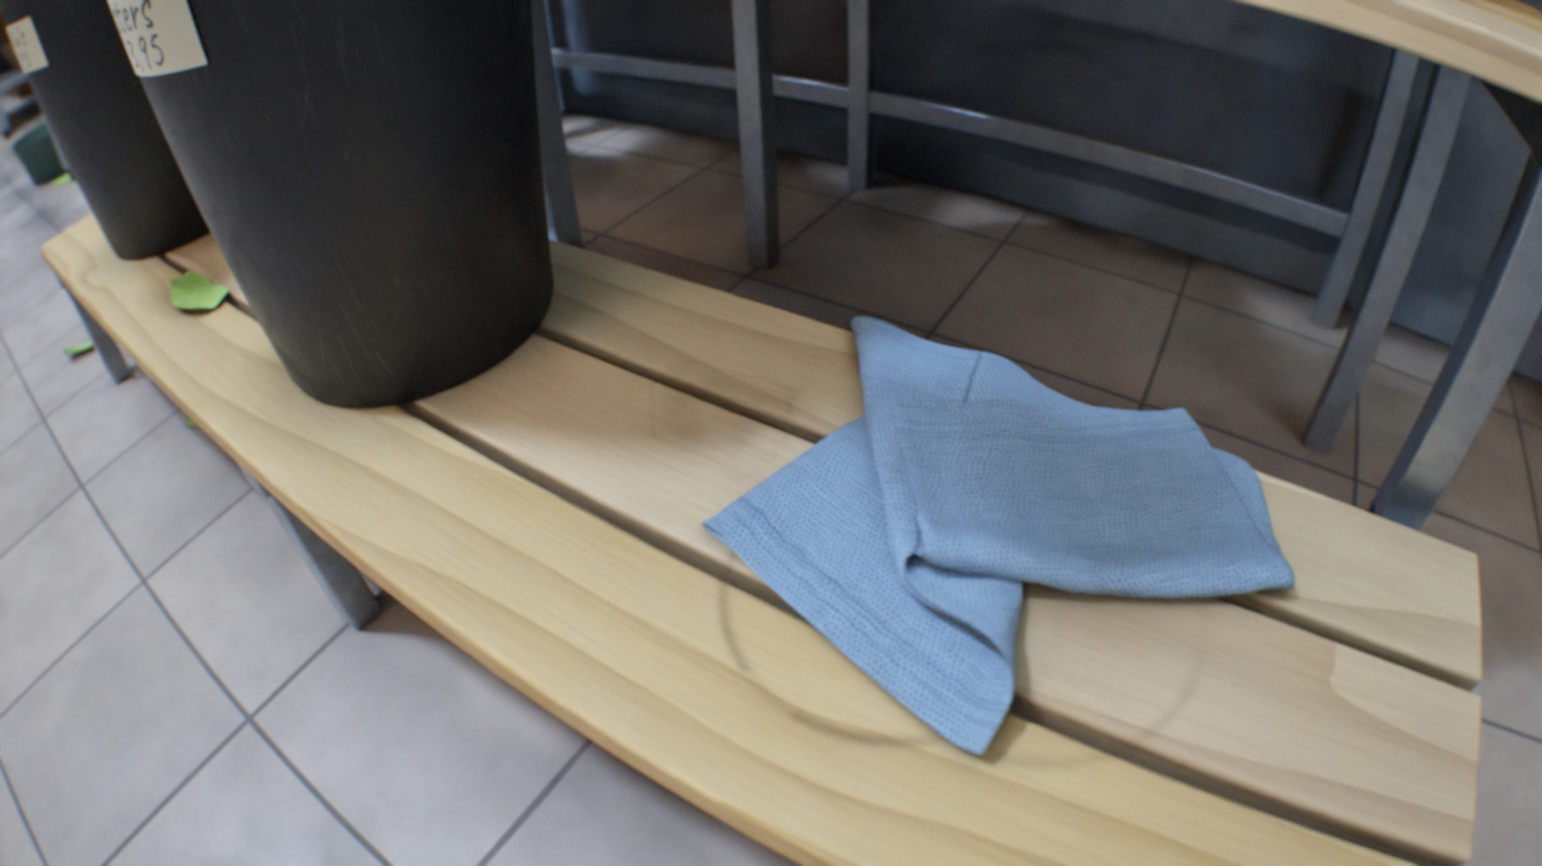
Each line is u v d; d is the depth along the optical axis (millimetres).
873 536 325
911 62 899
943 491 329
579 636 294
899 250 858
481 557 324
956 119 857
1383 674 257
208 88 265
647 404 396
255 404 406
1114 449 355
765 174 767
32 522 567
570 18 1121
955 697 268
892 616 295
